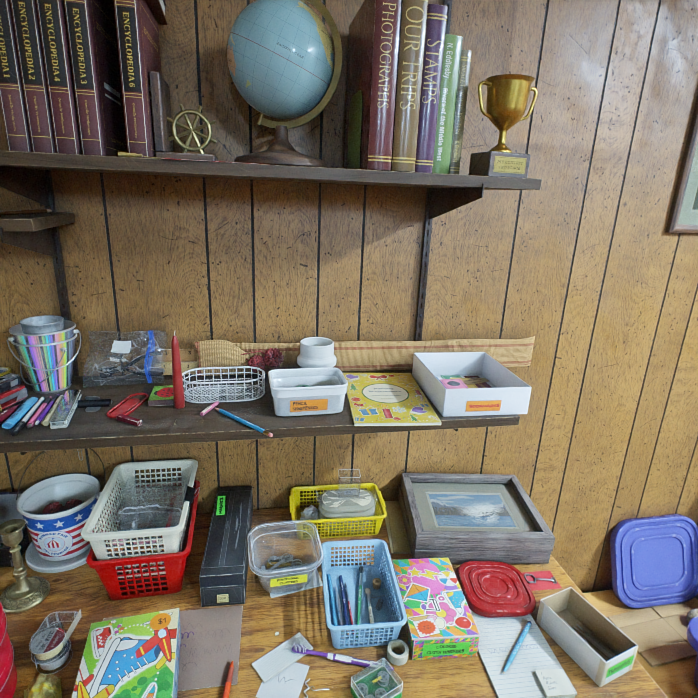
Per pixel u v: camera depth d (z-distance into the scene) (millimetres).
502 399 973
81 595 1002
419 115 843
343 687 838
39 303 1045
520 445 1404
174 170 772
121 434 843
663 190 1239
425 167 870
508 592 1025
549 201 1191
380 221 1128
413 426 940
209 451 1226
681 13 1110
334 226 1112
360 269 1156
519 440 1398
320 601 1012
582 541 1571
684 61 1146
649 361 1398
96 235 1024
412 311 1212
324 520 1163
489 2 1028
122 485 1142
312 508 1237
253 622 956
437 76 827
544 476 1457
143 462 1160
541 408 1378
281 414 929
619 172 1201
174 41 944
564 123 1138
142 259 1056
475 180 868
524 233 1204
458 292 1220
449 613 933
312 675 856
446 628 900
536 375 1340
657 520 1564
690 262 1321
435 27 802
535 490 1467
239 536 1078
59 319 1012
